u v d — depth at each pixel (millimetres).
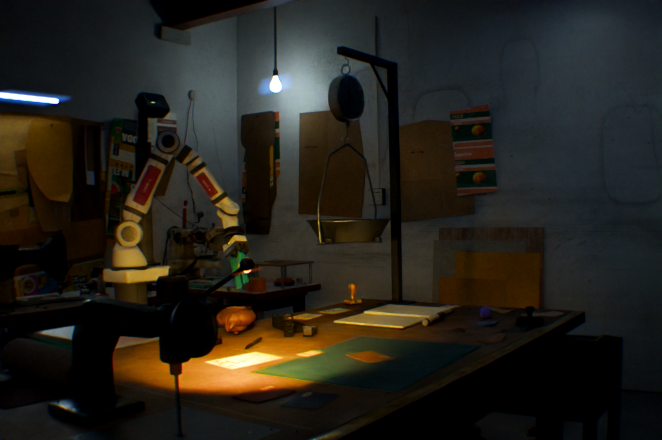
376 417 1080
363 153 5268
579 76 4308
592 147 4270
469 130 4746
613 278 4199
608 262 4218
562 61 4371
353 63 5315
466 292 4719
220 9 5095
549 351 1976
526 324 1838
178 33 5399
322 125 5476
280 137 5743
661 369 4017
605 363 2196
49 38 4468
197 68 5634
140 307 1020
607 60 4199
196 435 994
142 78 5154
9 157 4219
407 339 1735
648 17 4037
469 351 1560
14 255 3134
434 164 4917
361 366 1441
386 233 5163
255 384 1304
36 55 4386
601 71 4223
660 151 4021
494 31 4642
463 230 4790
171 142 2036
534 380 1861
